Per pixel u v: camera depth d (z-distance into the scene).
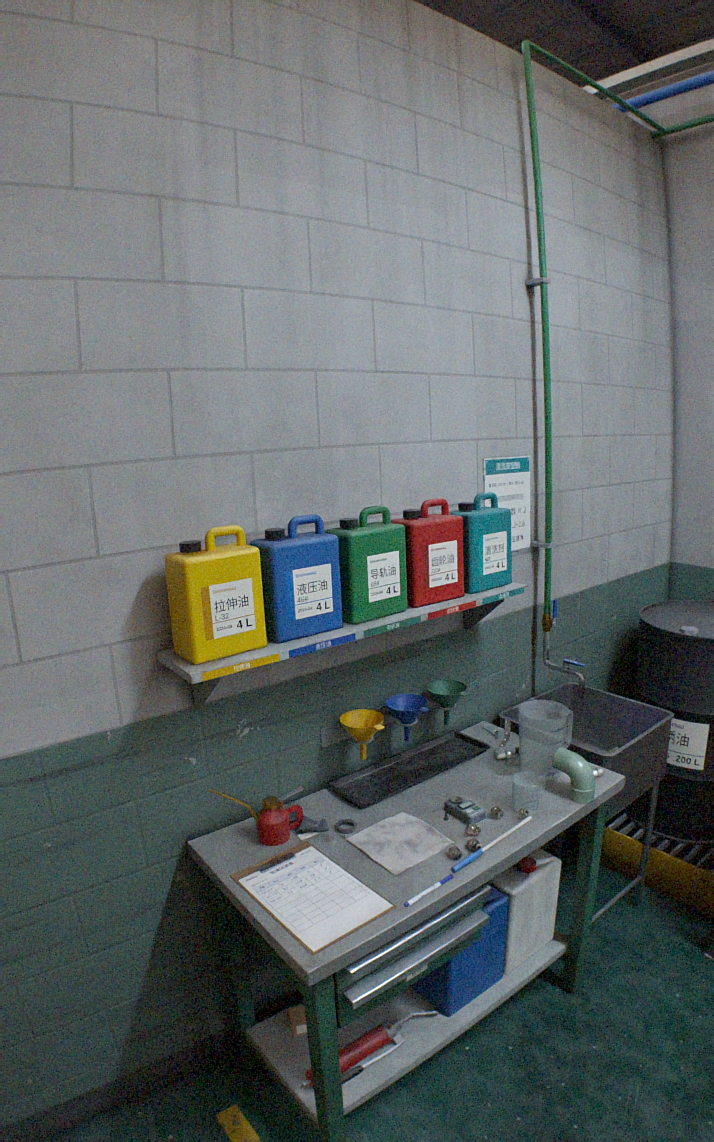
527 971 1.829
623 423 2.524
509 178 1.961
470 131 1.834
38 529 1.294
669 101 2.426
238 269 1.468
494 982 1.783
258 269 1.499
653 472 2.722
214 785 1.631
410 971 1.318
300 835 1.589
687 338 2.651
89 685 1.404
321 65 1.499
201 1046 1.716
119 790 1.477
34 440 1.262
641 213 2.458
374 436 1.778
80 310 1.273
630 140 2.365
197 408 1.465
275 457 1.606
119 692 1.449
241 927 1.744
